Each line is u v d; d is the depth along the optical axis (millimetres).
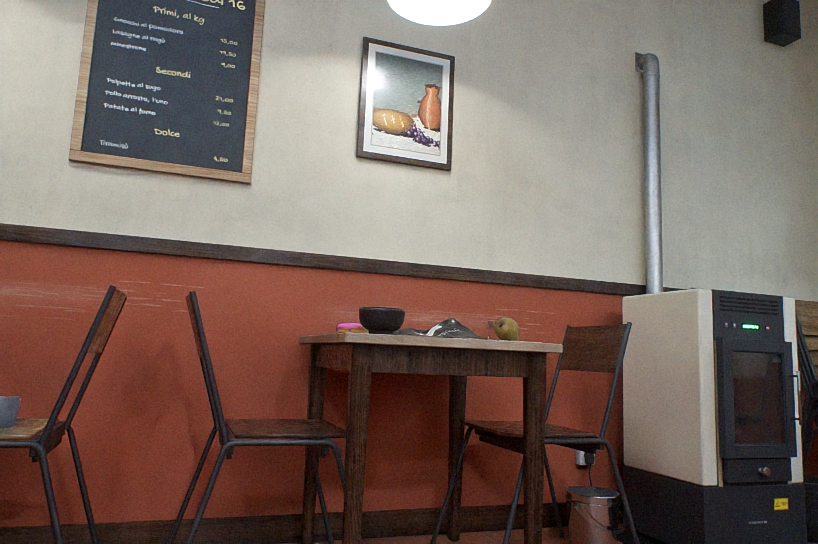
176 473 2179
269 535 2252
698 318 2338
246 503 2245
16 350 2059
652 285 2890
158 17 2332
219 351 2276
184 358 2232
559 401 2736
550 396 2490
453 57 2738
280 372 2341
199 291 2277
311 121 2501
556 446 2705
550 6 2977
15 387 2045
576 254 2859
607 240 2928
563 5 3005
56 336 2103
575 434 2078
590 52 3027
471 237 2685
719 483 2271
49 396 2075
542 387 1931
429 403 2529
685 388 2366
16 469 2019
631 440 2617
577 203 2895
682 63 3224
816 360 3060
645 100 3037
